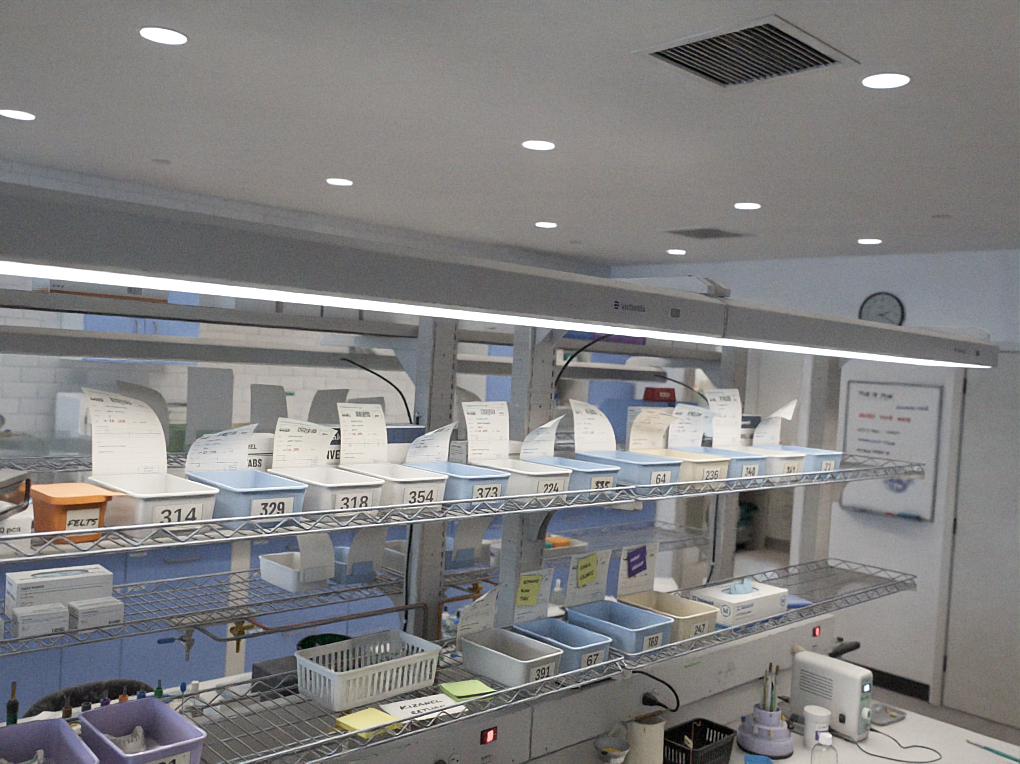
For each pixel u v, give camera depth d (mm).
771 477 2173
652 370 3458
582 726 2157
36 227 888
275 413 2169
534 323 1540
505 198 4443
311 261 1096
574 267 6901
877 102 2558
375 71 2556
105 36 2399
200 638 4399
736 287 6357
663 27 2095
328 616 4887
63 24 2325
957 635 5218
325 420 2259
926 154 3100
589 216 4827
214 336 4984
